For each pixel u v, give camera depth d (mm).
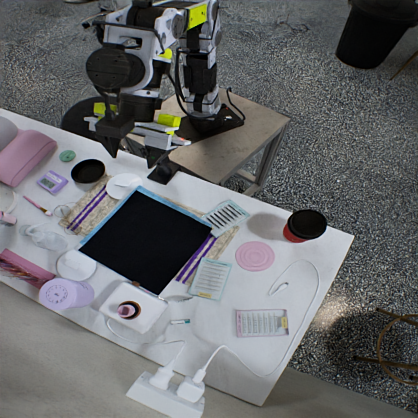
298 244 724
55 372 374
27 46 2257
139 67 359
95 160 810
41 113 1893
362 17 1691
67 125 1201
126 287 629
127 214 751
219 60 2117
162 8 361
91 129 491
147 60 367
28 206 770
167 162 738
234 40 2238
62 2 2596
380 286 1386
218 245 720
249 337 628
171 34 379
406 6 1590
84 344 536
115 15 352
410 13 1585
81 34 2312
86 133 1179
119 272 690
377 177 1662
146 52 361
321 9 2497
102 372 443
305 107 1900
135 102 430
